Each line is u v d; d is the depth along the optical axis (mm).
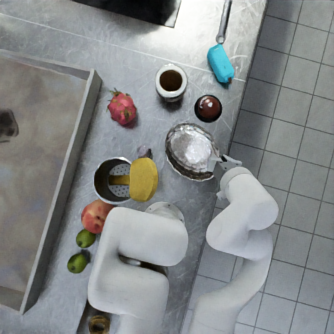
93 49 954
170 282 920
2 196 946
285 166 1893
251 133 1901
